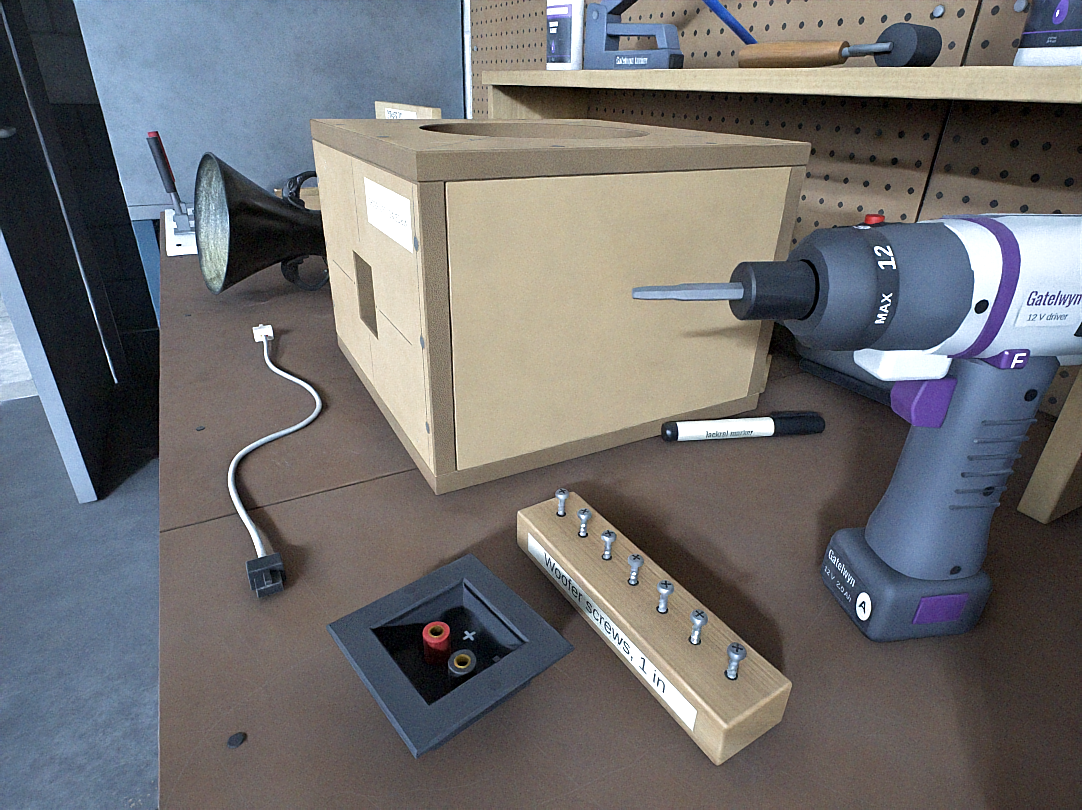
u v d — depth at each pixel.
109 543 1.655
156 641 1.373
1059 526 0.415
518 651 0.265
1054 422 0.549
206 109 1.320
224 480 0.437
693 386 0.505
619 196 0.398
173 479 0.437
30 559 1.593
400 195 0.366
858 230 0.240
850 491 0.445
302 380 0.585
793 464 0.476
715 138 0.471
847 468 0.473
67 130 2.130
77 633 1.387
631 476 0.455
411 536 0.389
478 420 0.418
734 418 0.540
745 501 0.431
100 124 2.165
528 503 0.423
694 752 0.267
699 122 0.861
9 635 1.377
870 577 0.316
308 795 0.247
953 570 0.306
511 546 0.383
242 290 0.826
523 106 1.026
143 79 1.252
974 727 0.281
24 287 1.543
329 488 0.432
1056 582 0.367
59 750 1.147
